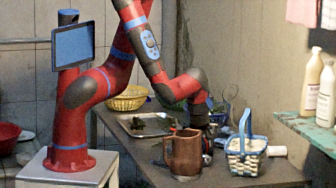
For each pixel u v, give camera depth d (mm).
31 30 4526
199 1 4281
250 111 3216
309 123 2868
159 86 2916
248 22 3672
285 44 3320
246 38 3704
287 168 3223
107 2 4614
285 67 3331
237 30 3802
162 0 4708
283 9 3320
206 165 3212
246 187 3034
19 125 4644
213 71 4137
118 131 3624
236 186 3026
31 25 4519
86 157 3172
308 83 2908
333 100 2800
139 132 3615
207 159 3202
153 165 3219
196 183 3045
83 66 4668
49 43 4575
